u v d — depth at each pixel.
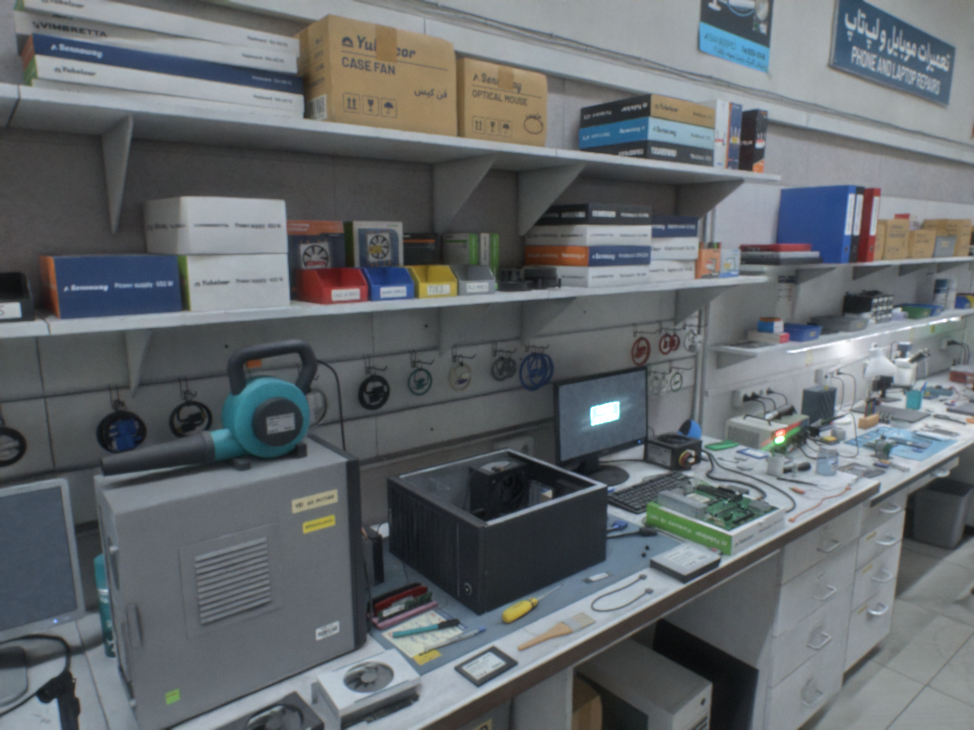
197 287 1.222
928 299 4.195
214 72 1.237
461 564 1.421
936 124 3.908
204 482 1.095
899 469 2.588
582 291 1.805
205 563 1.063
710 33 2.455
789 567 1.944
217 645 1.100
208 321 1.204
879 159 3.497
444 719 1.105
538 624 1.369
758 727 2.047
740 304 2.830
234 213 1.243
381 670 1.168
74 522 1.368
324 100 1.338
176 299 1.202
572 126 2.094
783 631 1.984
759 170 2.315
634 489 2.048
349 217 1.668
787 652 2.025
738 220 2.724
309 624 1.203
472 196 1.894
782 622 1.971
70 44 1.090
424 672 1.214
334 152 1.567
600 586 1.516
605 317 2.300
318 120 1.371
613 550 1.692
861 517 2.331
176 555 1.036
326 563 1.206
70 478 1.351
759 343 2.761
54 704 1.134
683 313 2.514
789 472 2.249
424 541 1.531
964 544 3.668
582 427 2.097
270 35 1.289
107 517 1.044
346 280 1.473
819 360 3.374
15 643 1.306
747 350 2.591
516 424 2.111
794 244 2.610
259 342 1.553
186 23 1.193
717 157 2.150
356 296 1.397
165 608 1.038
